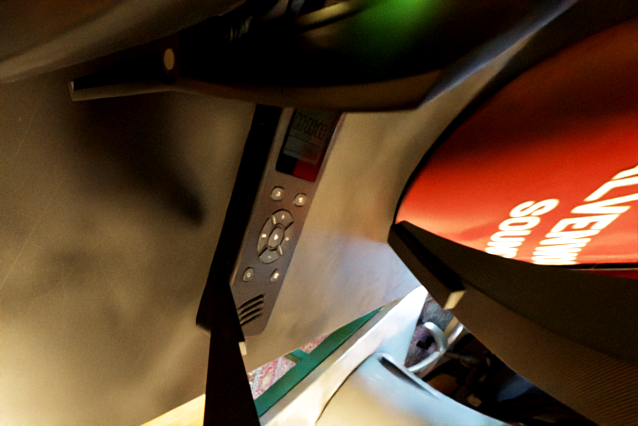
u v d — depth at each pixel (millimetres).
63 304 124
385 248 234
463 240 202
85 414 155
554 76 190
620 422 81
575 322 81
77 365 140
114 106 103
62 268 118
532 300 86
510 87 196
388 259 244
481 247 201
